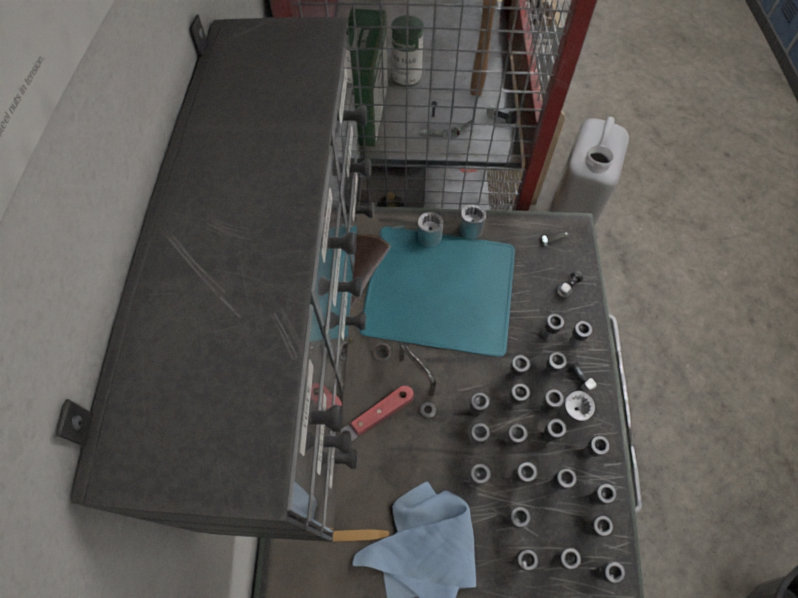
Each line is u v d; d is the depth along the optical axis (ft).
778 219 7.327
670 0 9.698
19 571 0.936
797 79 8.436
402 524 2.636
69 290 1.123
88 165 1.173
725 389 6.177
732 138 8.033
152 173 1.494
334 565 2.585
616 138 6.265
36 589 0.983
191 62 1.712
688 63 8.833
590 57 8.831
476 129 3.712
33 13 0.919
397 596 2.517
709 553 5.345
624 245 7.094
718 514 5.527
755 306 6.684
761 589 4.867
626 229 7.212
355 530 2.649
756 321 6.586
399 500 2.713
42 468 1.027
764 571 5.239
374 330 3.152
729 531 5.442
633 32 9.185
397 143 3.649
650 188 7.542
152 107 1.466
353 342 3.128
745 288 6.805
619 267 6.938
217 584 2.077
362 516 2.693
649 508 5.574
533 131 3.527
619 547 2.616
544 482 2.769
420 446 2.857
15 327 0.950
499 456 2.832
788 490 5.621
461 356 3.090
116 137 1.286
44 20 0.955
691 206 7.406
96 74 1.174
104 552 1.254
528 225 3.503
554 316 2.990
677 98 8.415
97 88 1.183
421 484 2.767
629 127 8.087
